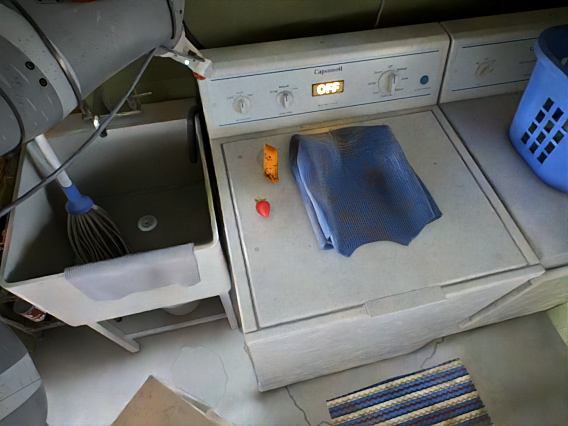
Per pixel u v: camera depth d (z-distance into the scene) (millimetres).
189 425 742
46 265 1018
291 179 917
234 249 814
